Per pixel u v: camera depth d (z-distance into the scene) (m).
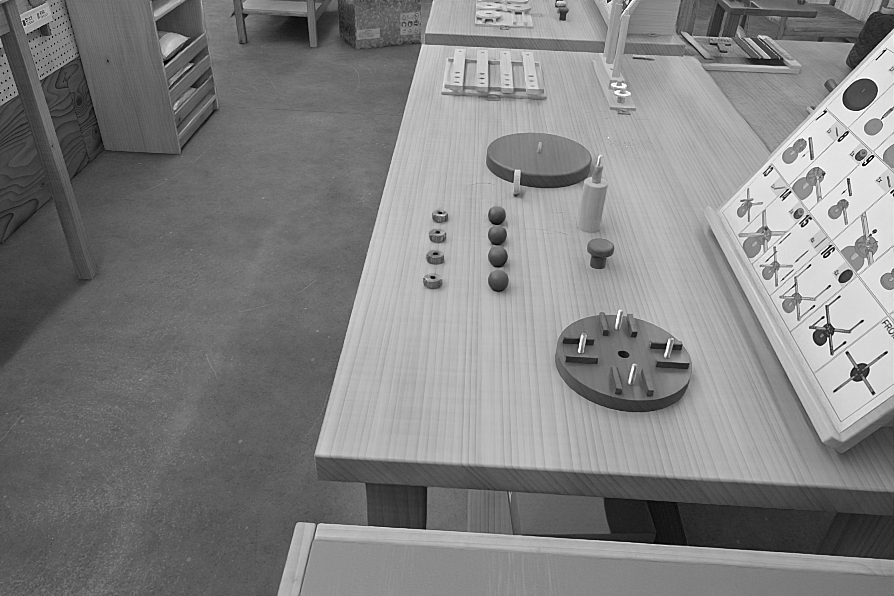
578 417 0.694
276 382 1.981
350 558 0.513
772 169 0.929
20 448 1.758
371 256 0.921
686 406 0.712
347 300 2.310
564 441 0.668
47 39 2.718
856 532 0.746
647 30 1.832
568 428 0.682
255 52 4.407
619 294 0.869
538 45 1.788
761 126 1.666
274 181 2.986
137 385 1.953
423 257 0.923
